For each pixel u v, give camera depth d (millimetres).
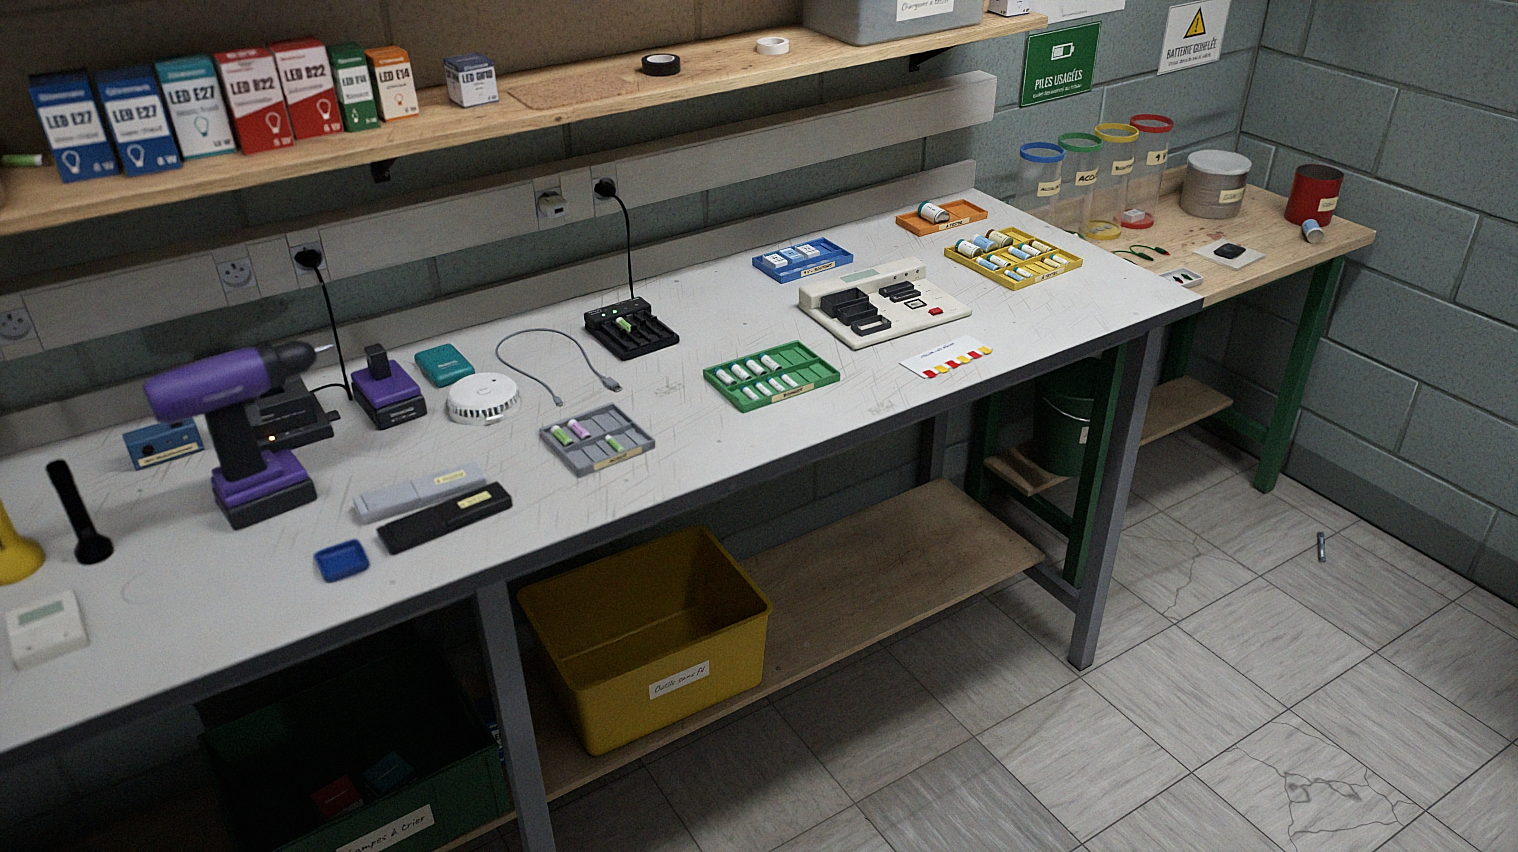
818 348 1800
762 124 1977
